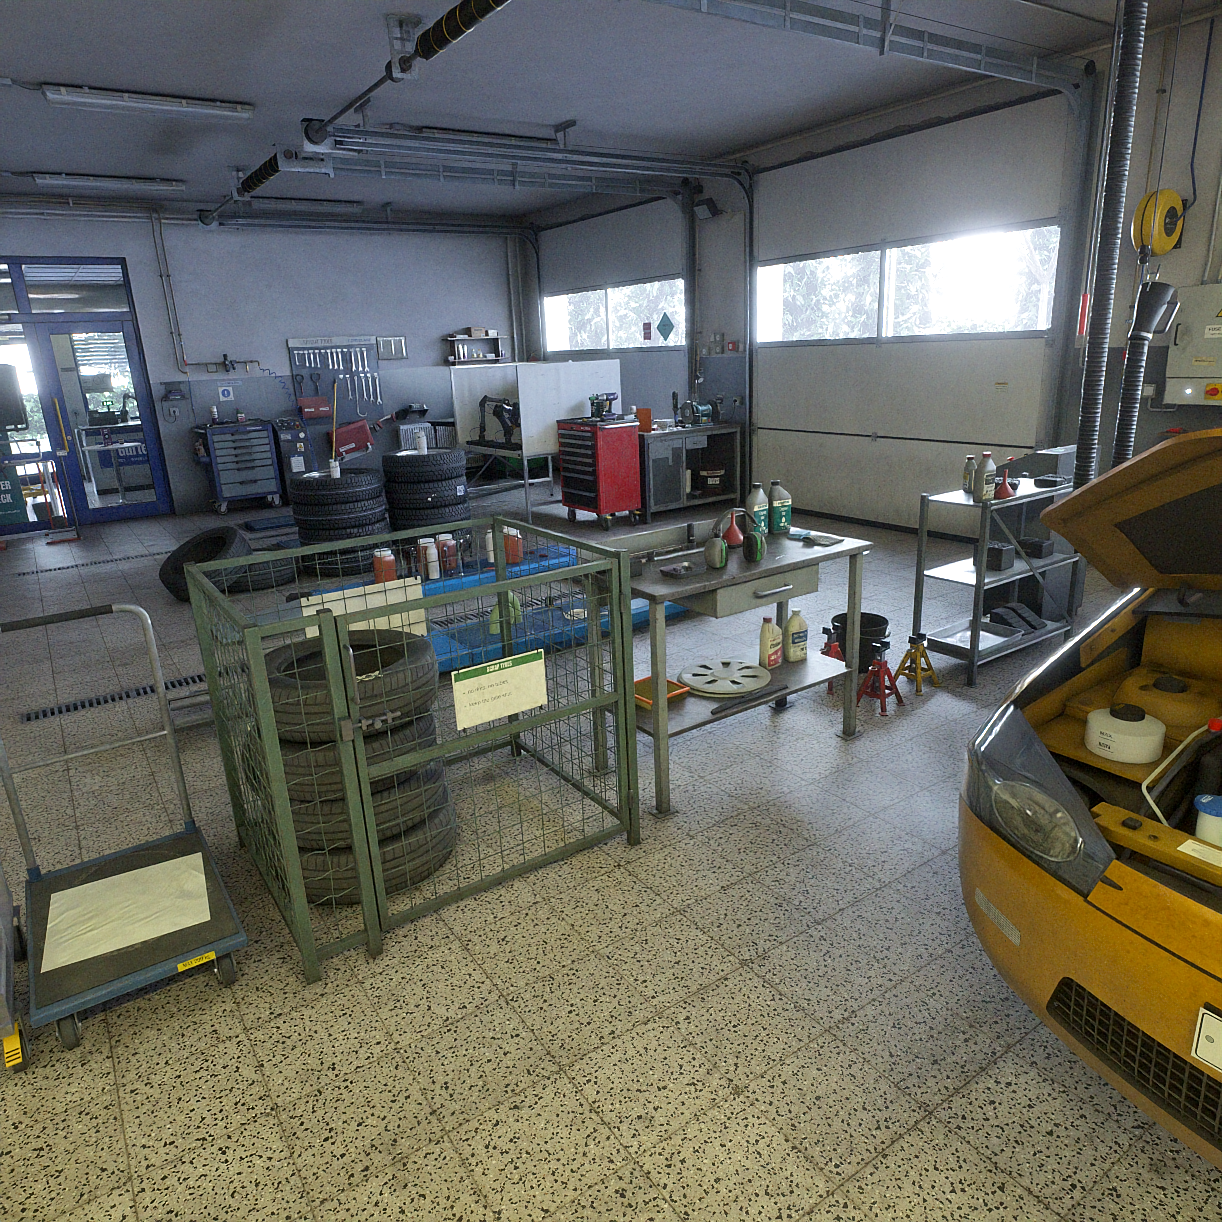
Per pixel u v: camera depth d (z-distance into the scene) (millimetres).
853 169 7085
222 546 6741
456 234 10685
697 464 9225
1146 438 5710
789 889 2705
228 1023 2266
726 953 2436
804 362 7938
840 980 2314
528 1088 2023
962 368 6640
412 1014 2267
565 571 2567
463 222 11167
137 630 5693
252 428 9799
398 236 10745
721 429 8509
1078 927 1409
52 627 5851
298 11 4406
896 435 7266
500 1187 1787
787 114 6914
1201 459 1302
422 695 2722
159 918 2403
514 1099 1995
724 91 6189
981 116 6122
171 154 7257
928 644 4412
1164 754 1703
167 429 9782
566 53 5229
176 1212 1767
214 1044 2198
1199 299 5157
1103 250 3551
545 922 2604
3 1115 2018
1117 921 1344
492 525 3380
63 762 3824
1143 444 5733
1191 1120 1312
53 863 3042
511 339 11907
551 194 10010
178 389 9652
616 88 5992
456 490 7204
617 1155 1845
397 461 7015
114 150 7033
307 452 10227
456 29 4048
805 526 7841
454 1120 1948
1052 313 5996
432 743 2810
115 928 2369
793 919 2565
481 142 6543
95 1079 2107
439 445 11528
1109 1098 1924
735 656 3808
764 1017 2200
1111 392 5833
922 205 6640
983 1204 1705
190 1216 1757
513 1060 2104
